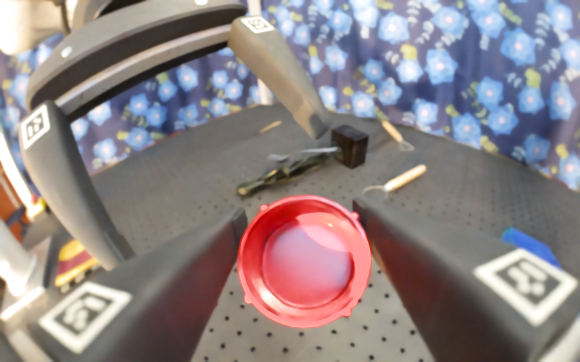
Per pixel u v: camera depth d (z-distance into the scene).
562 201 0.245
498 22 0.288
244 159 0.548
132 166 0.603
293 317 0.067
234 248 0.079
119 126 0.633
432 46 0.474
